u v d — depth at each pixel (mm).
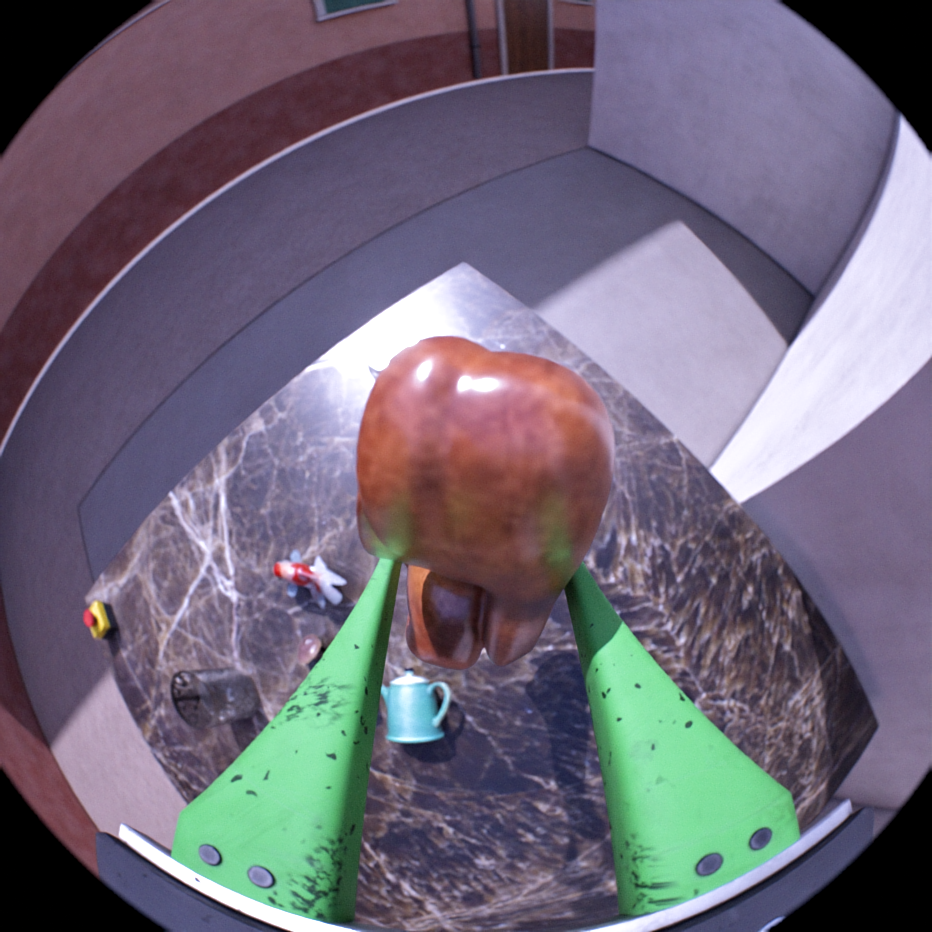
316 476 696
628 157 2291
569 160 2386
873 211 739
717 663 519
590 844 414
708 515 614
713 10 539
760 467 735
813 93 596
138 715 523
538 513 51
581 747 497
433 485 51
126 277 2519
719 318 1745
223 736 521
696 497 627
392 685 514
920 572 273
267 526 668
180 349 1964
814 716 428
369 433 50
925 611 256
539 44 3177
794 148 1110
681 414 1565
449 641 94
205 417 1759
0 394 1831
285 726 54
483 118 2802
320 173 2583
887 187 487
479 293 820
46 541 1580
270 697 554
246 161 2796
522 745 508
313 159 2743
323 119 2945
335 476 693
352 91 2814
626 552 607
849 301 728
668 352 1682
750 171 1555
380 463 50
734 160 1591
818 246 1499
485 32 2734
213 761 497
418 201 2229
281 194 2524
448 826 455
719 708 487
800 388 835
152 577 643
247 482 703
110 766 1011
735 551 585
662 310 1775
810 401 658
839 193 1053
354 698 62
